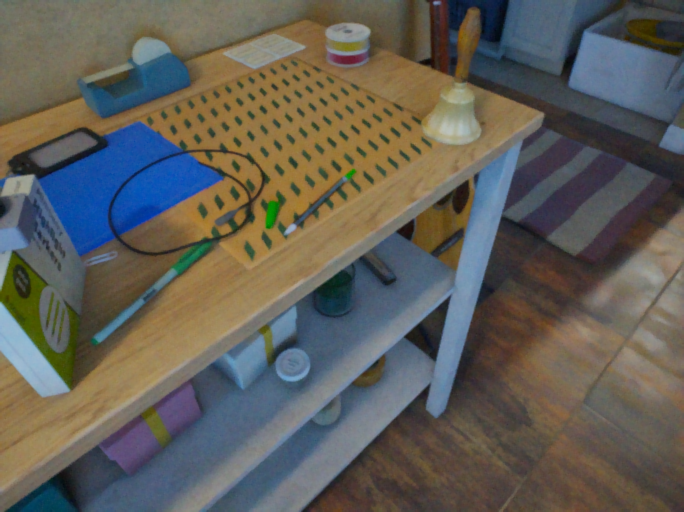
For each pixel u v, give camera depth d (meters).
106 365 0.414
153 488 0.705
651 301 1.606
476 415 1.329
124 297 0.467
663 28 2.517
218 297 0.467
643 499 1.173
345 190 0.582
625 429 1.298
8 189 0.396
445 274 0.998
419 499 1.178
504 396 1.369
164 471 0.722
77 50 0.736
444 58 1.105
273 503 1.006
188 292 0.471
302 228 0.535
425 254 1.039
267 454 0.749
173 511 0.683
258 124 0.692
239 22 0.904
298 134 0.672
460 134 0.647
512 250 1.780
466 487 1.197
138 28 0.782
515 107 0.721
